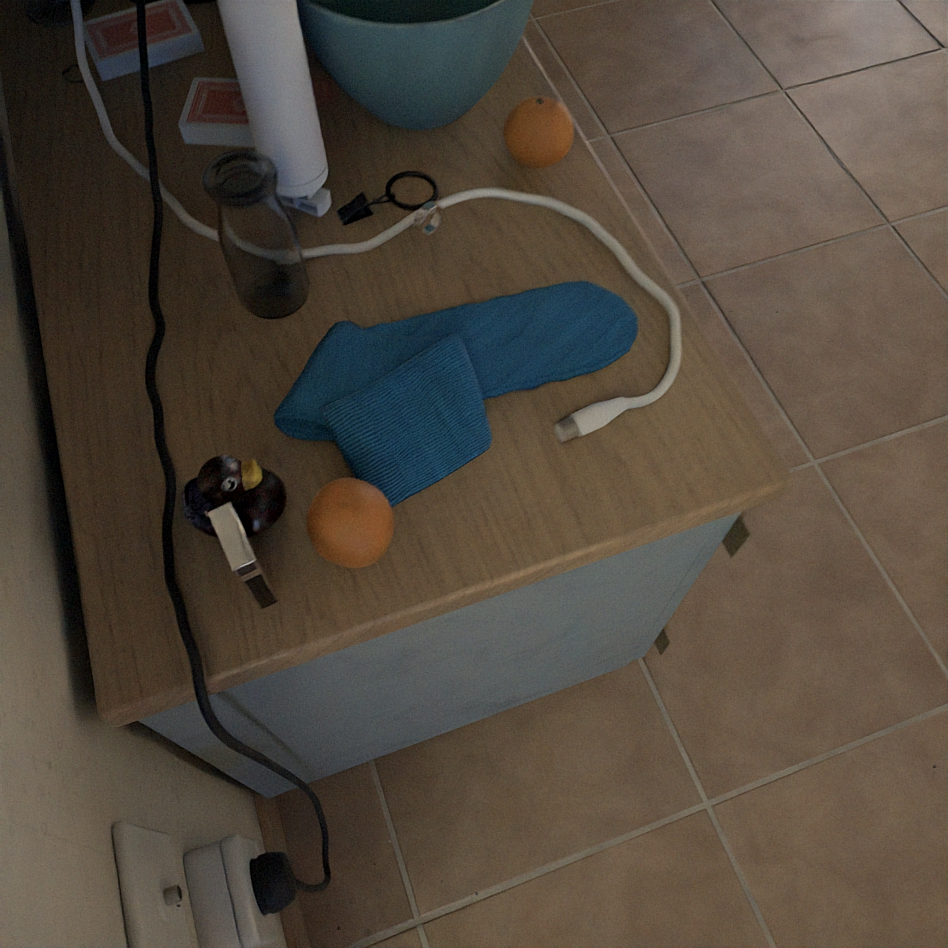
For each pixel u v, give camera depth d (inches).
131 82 27.12
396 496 19.89
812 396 45.90
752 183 53.46
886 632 39.68
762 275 49.90
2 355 20.54
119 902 17.08
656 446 20.81
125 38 27.16
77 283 23.21
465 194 24.49
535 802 36.12
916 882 34.69
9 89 26.95
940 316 48.49
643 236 24.08
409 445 20.28
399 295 23.03
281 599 18.93
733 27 60.84
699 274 49.93
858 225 51.79
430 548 19.51
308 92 21.11
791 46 59.81
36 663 16.76
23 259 25.08
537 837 35.47
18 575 17.26
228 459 18.30
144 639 18.49
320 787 36.39
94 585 19.07
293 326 22.52
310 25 22.18
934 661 39.03
